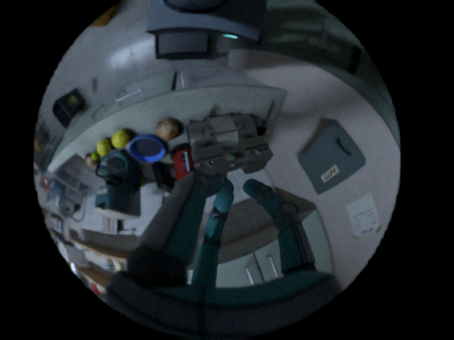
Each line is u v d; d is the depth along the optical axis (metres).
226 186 0.093
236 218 0.619
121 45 0.323
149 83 0.505
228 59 0.842
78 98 0.350
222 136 0.368
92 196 0.565
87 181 0.432
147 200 0.656
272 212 0.070
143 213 0.594
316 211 0.339
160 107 0.333
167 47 0.461
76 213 0.369
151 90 0.389
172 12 0.063
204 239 0.077
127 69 0.570
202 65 0.851
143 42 0.426
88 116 0.362
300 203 0.498
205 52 0.588
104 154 0.302
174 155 0.514
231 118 0.401
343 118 0.191
